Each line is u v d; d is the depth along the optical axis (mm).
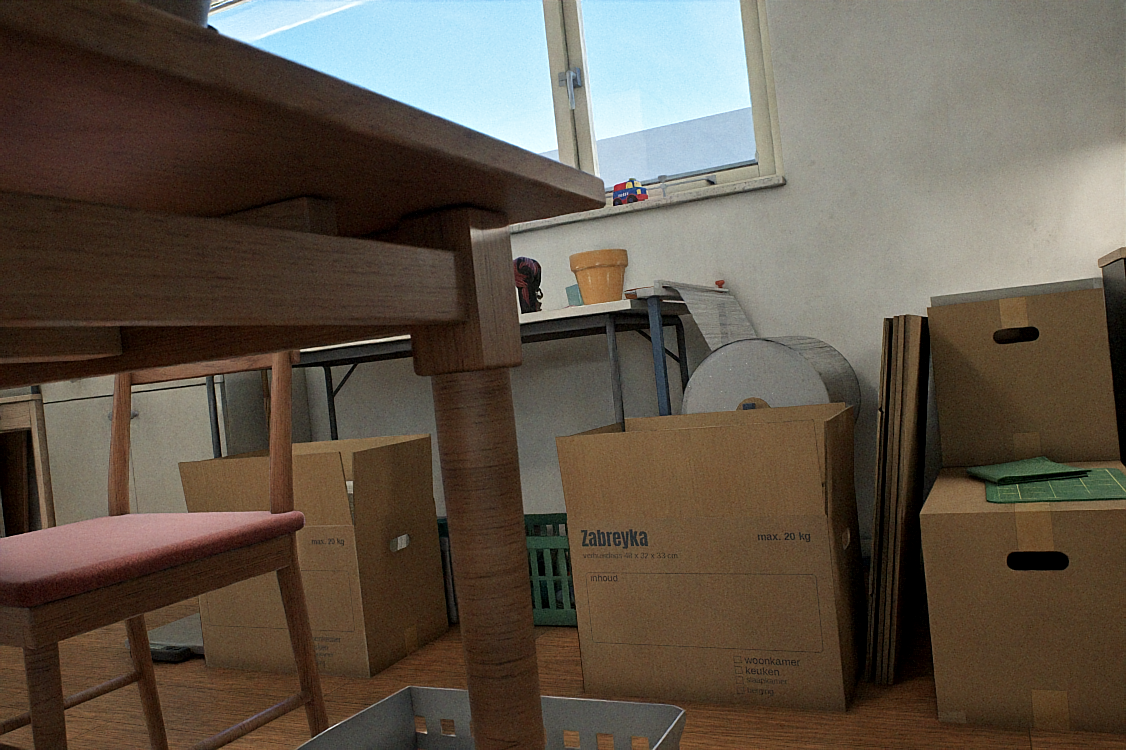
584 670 1660
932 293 2275
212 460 2010
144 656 1388
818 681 1468
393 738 1111
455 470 579
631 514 1602
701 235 2529
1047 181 2150
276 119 355
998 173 2196
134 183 429
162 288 353
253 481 1970
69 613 922
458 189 525
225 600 2039
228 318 384
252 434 2912
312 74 357
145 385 2956
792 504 1472
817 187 2386
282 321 418
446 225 572
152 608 1009
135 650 1383
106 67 281
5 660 2289
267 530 1151
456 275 558
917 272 2288
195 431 2865
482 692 580
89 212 326
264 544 1163
